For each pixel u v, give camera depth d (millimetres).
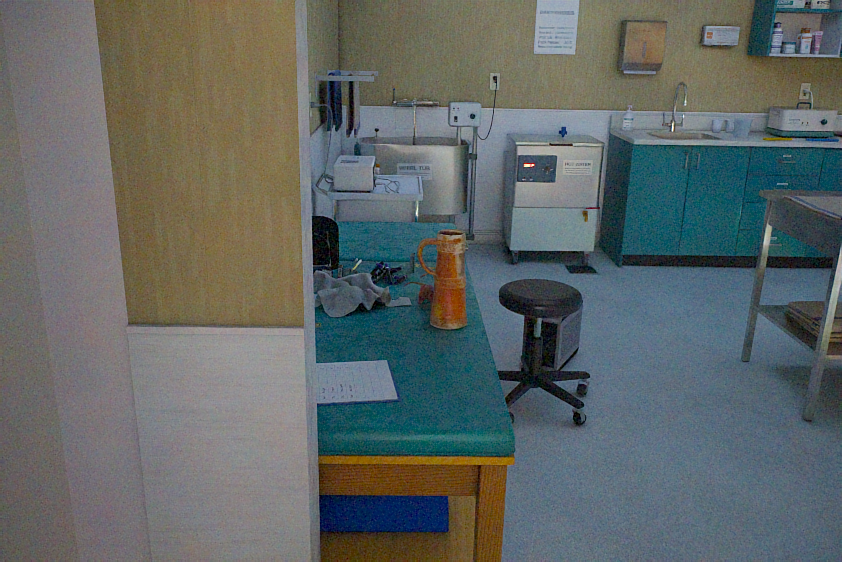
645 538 2387
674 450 2908
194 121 1175
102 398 1319
